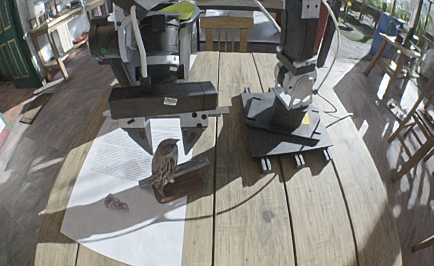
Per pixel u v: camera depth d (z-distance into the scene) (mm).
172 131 467
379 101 1690
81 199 271
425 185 669
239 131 474
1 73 1743
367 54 2841
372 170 336
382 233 185
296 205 302
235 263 211
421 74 2373
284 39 338
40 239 134
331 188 322
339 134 451
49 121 1318
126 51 222
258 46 2720
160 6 583
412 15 1762
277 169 379
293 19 293
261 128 442
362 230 214
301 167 372
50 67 1776
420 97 841
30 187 698
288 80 352
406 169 747
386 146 1161
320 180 344
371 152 1145
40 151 1010
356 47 3071
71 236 187
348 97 1761
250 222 281
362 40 3514
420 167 846
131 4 180
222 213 298
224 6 2022
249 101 532
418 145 1057
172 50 241
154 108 184
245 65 750
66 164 334
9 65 1415
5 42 1181
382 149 1146
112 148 403
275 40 2366
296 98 376
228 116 518
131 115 178
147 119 269
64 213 226
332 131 462
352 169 352
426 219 395
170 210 296
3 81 1819
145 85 181
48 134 1186
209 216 292
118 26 190
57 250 139
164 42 231
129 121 240
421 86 1996
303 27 272
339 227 240
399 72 1523
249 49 2621
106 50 211
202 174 371
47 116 1368
